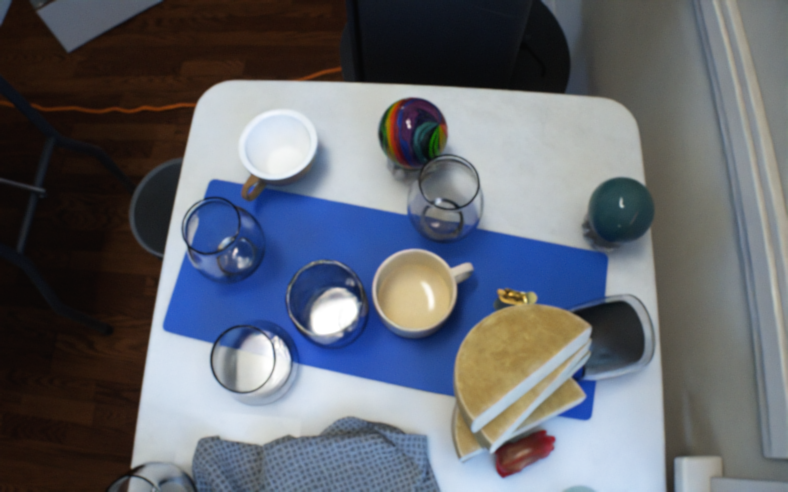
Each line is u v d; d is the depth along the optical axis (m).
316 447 0.577
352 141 0.731
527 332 0.487
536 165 0.718
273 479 0.561
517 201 0.702
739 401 0.551
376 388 0.627
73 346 1.379
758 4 0.537
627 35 0.930
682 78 0.722
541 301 0.655
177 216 0.698
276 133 0.708
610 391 0.622
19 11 1.769
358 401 0.622
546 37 1.082
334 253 0.677
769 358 0.477
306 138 0.697
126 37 1.713
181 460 0.599
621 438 0.604
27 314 1.407
